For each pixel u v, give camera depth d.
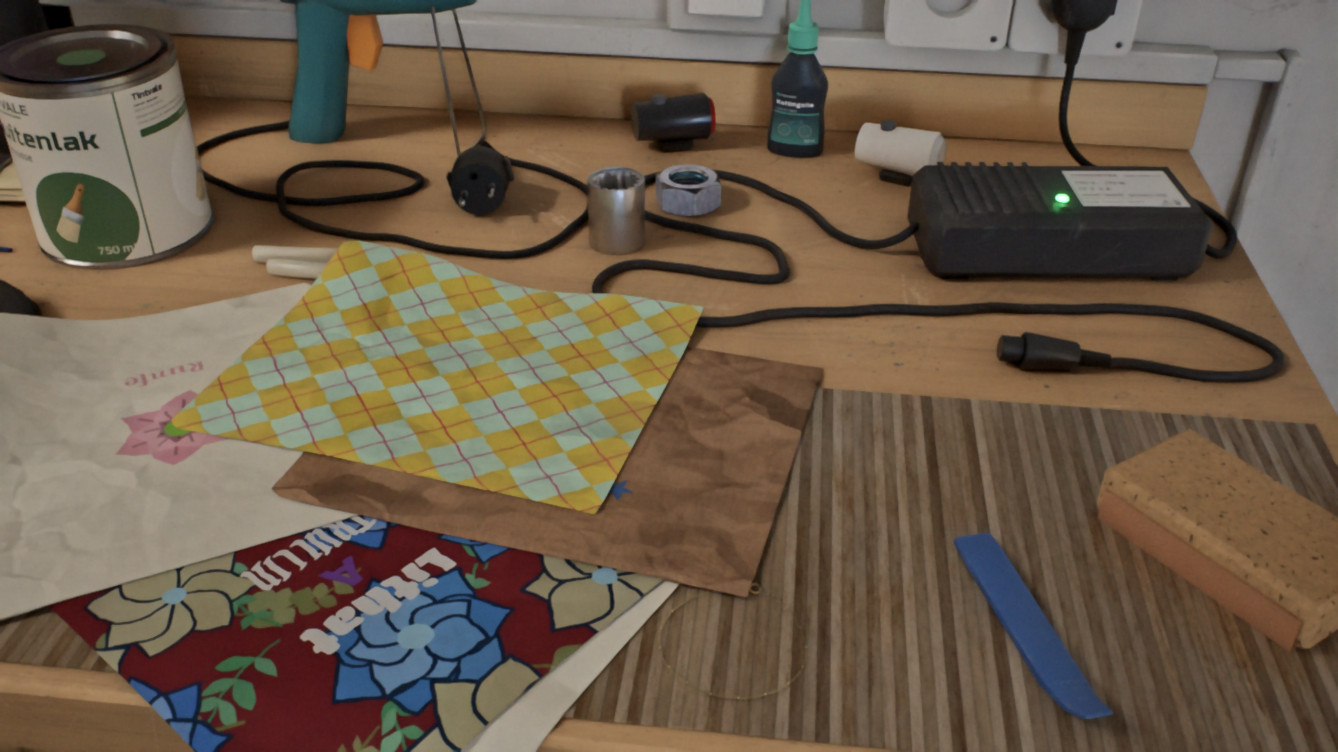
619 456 0.604
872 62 0.911
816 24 0.864
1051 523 0.571
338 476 0.588
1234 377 0.667
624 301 0.722
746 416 0.637
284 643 0.502
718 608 0.524
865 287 0.752
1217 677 0.495
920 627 0.516
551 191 0.858
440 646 0.501
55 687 0.488
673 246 0.793
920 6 0.859
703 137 0.912
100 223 0.746
